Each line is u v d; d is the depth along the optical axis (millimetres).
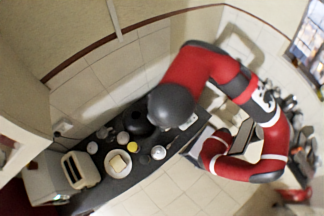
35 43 251
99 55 482
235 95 214
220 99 1075
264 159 189
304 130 490
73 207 440
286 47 532
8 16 101
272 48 682
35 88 288
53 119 489
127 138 740
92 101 630
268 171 154
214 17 901
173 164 1328
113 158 677
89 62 468
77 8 290
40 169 400
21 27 172
